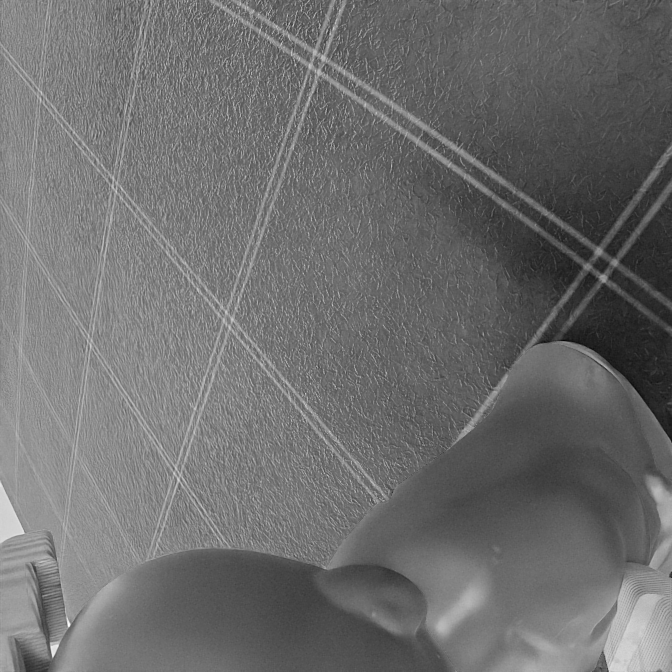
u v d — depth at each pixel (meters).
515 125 0.103
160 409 0.223
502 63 0.102
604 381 0.091
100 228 0.229
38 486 0.374
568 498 0.061
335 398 0.151
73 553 0.350
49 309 0.290
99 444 0.277
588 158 0.095
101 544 0.307
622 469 0.079
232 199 0.165
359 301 0.138
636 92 0.087
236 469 0.192
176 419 0.215
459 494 0.065
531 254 0.106
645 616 0.056
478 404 0.120
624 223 0.093
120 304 0.229
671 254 0.089
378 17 0.118
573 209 0.098
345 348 0.145
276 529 0.183
